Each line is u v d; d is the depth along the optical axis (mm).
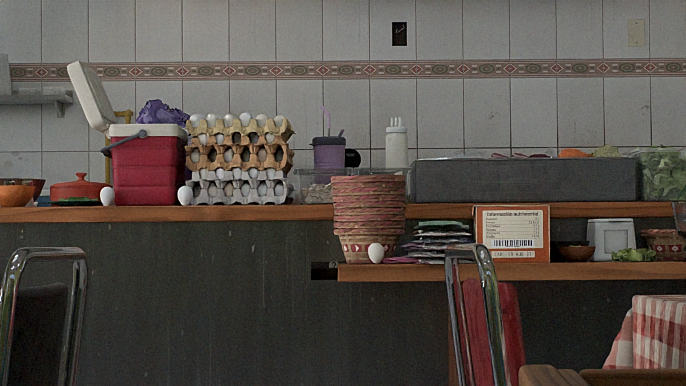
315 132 6598
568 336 4360
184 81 6600
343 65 6608
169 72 6601
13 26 6603
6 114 6591
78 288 2239
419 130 6601
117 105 6595
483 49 6614
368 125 6600
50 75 6597
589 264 3978
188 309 4355
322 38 6612
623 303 4364
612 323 4362
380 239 4100
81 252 2194
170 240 4361
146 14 6608
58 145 6588
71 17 6606
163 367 4349
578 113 6608
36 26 6603
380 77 6607
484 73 6611
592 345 4360
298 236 4363
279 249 4362
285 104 6601
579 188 4364
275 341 4354
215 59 6604
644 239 4370
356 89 6605
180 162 4538
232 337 4353
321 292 4360
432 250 4036
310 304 4358
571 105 6609
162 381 4347
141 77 6600
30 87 6595
